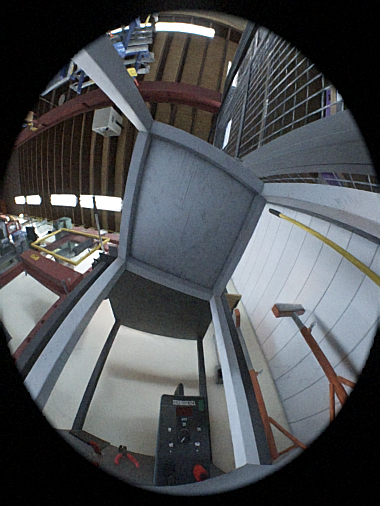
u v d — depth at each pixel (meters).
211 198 0.291
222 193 0.286
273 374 0.603
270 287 0.921
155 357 0.678
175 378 0.591
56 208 1.873
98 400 0.326
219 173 0.266
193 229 0.324
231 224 0.319
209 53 0.901
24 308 0.371
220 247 0.347
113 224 2.195
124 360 0.588
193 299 0.607
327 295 0.378
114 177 1.861
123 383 0.469
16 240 0.498
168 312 0.648
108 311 0.845
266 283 0.986
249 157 0.398
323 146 0.093
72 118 1.125
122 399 0.393
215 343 0.836
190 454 0.108
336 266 0.343
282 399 0.425
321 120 0.081
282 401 0.416
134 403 0.400
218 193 0.286
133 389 0.463
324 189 0.090
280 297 0.777
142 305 0.626
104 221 2.206
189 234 0.329
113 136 1.432
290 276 0.709
